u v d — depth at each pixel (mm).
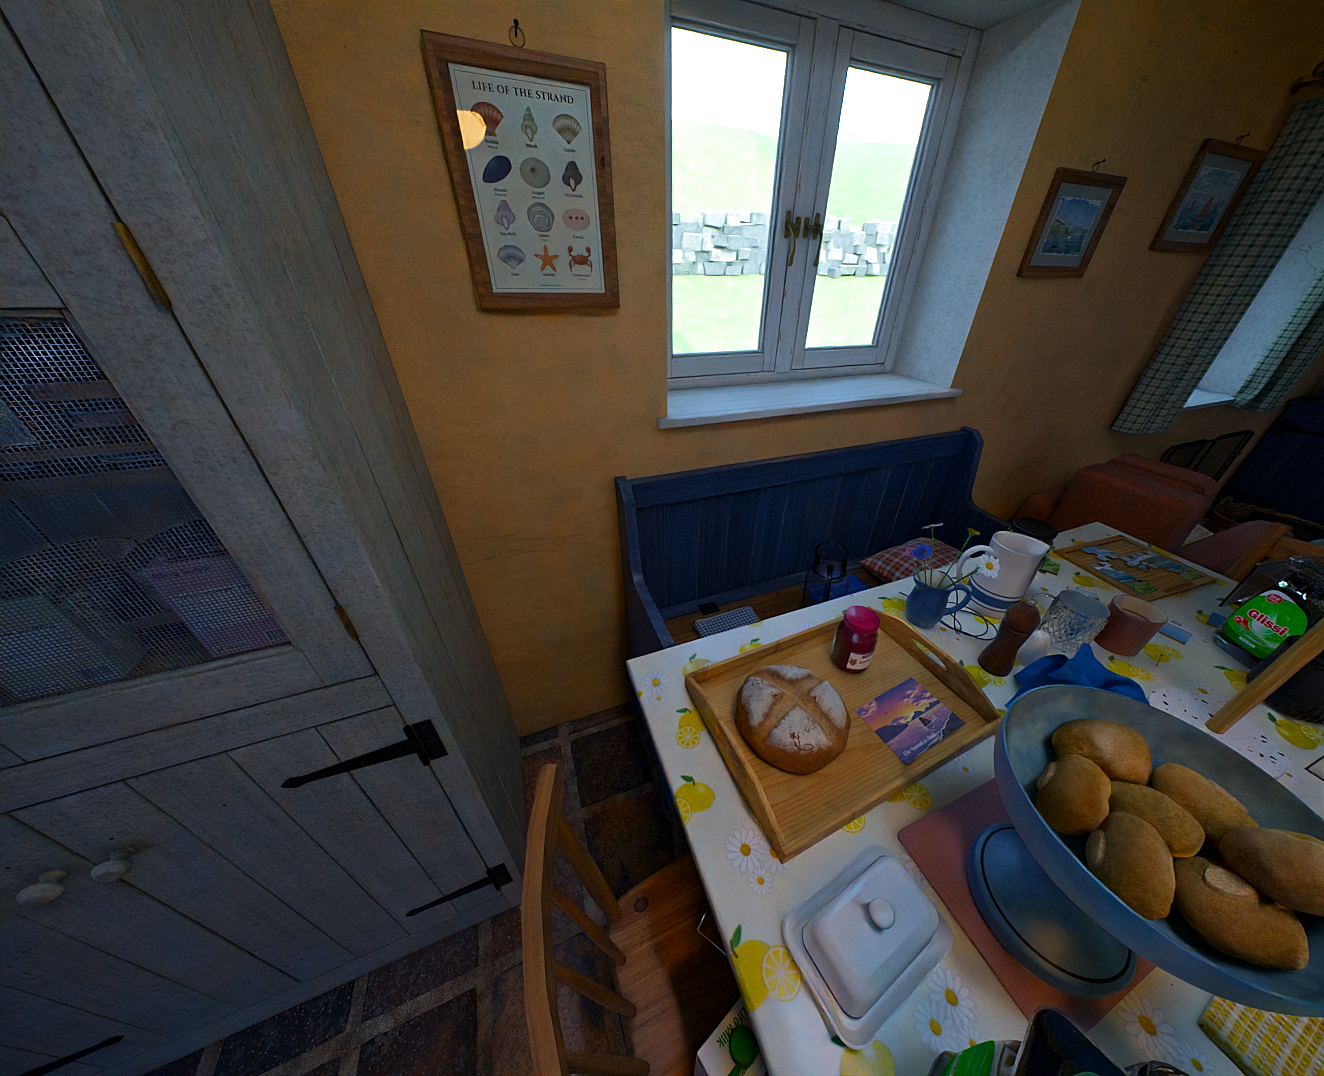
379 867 807
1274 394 2139
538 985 365
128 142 303
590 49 700
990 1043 338
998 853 520
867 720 706
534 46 675
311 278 514
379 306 761
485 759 906
